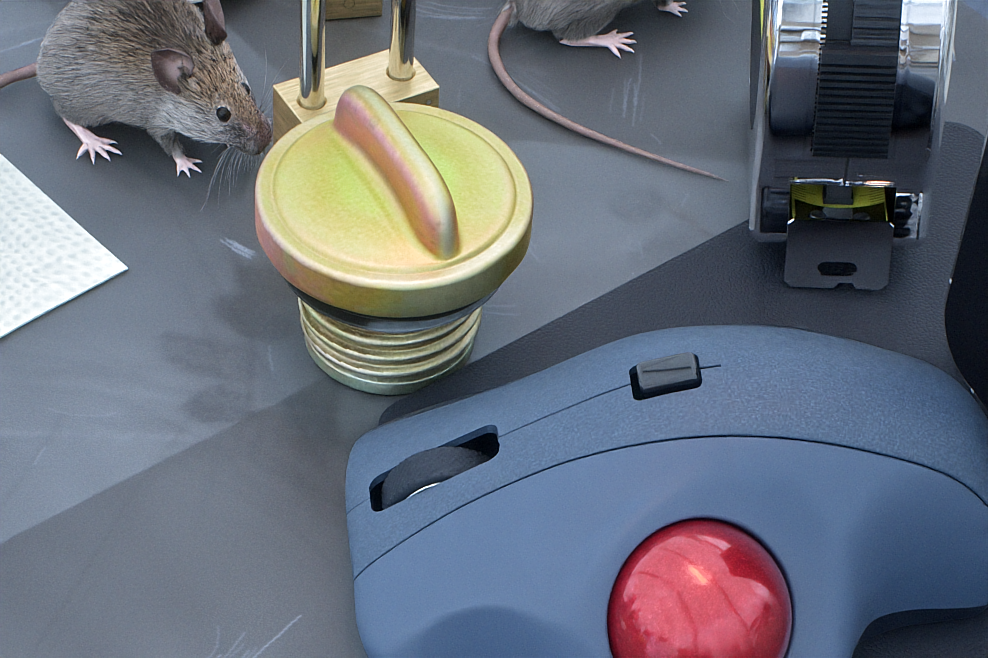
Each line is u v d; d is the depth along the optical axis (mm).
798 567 469
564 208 572
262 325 543
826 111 524
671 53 607
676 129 591
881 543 472
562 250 563
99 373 531
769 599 457
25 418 522
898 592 482
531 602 459
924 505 473
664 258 564
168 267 552
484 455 484
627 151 583
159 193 565
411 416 499
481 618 463
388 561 474
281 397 531
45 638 489
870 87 520
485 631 464
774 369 469
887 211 560
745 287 555
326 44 600
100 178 567
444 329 522
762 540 467
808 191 559
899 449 469
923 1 515
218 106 557
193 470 517
